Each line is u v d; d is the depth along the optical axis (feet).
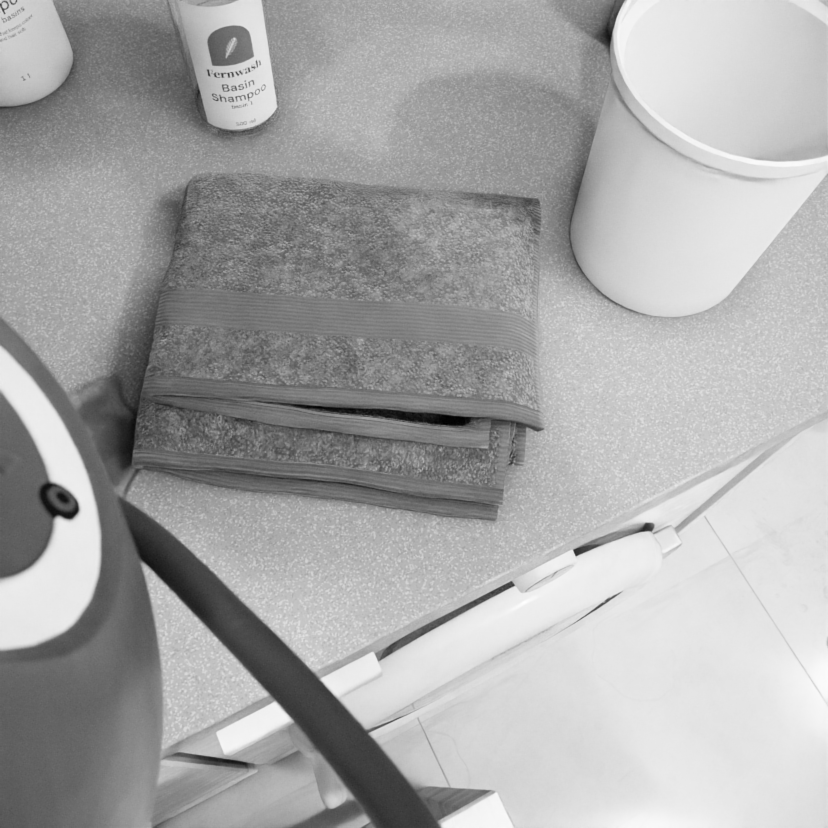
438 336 1.648
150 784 0.290
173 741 1.475
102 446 1.695
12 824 0.210
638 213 1.610
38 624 0.236
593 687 4.373
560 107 2.126
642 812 4.136
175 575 0.368
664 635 4.499
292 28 2.202
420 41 2.201
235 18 1.729
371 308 1.669
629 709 4.335
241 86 1.889
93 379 1.758
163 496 1.659
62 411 0.317
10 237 1.896
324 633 1.562
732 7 1.623
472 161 2.042
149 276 1.869
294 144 2.041
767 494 4.860
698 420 1.777
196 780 3.024
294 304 1.665
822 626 4.555
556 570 1.965
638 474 1.720
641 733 4.289
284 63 2.149
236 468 1.639
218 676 1.523
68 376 1.759
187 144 2.027
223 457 1.626
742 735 4.305
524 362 1.653
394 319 1.662
